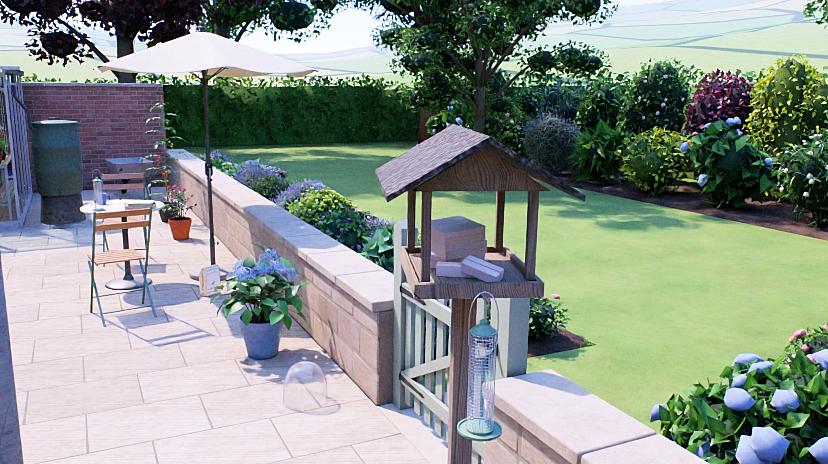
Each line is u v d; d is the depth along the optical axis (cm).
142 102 1182.3
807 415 227.4
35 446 349.3
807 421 228.8
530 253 168.9
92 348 478.0
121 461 336.3
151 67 550.3
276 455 343.5
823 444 217.0
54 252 744.7
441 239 181.5
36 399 400.9
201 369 445.1
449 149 167.8
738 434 232.5
